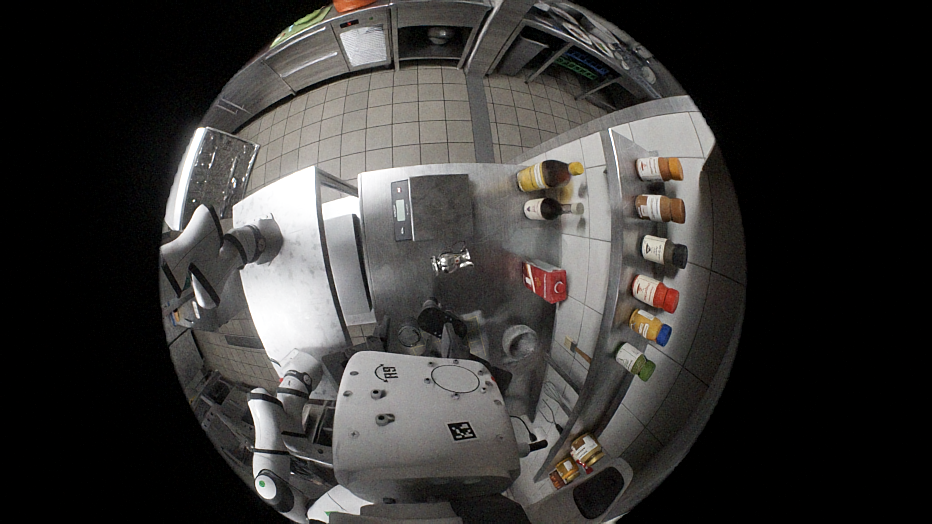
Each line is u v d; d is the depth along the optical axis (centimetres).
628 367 27.5
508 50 91.3
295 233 55.2
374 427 7.1
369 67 107.9
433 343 75.2
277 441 25.0
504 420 9.1
